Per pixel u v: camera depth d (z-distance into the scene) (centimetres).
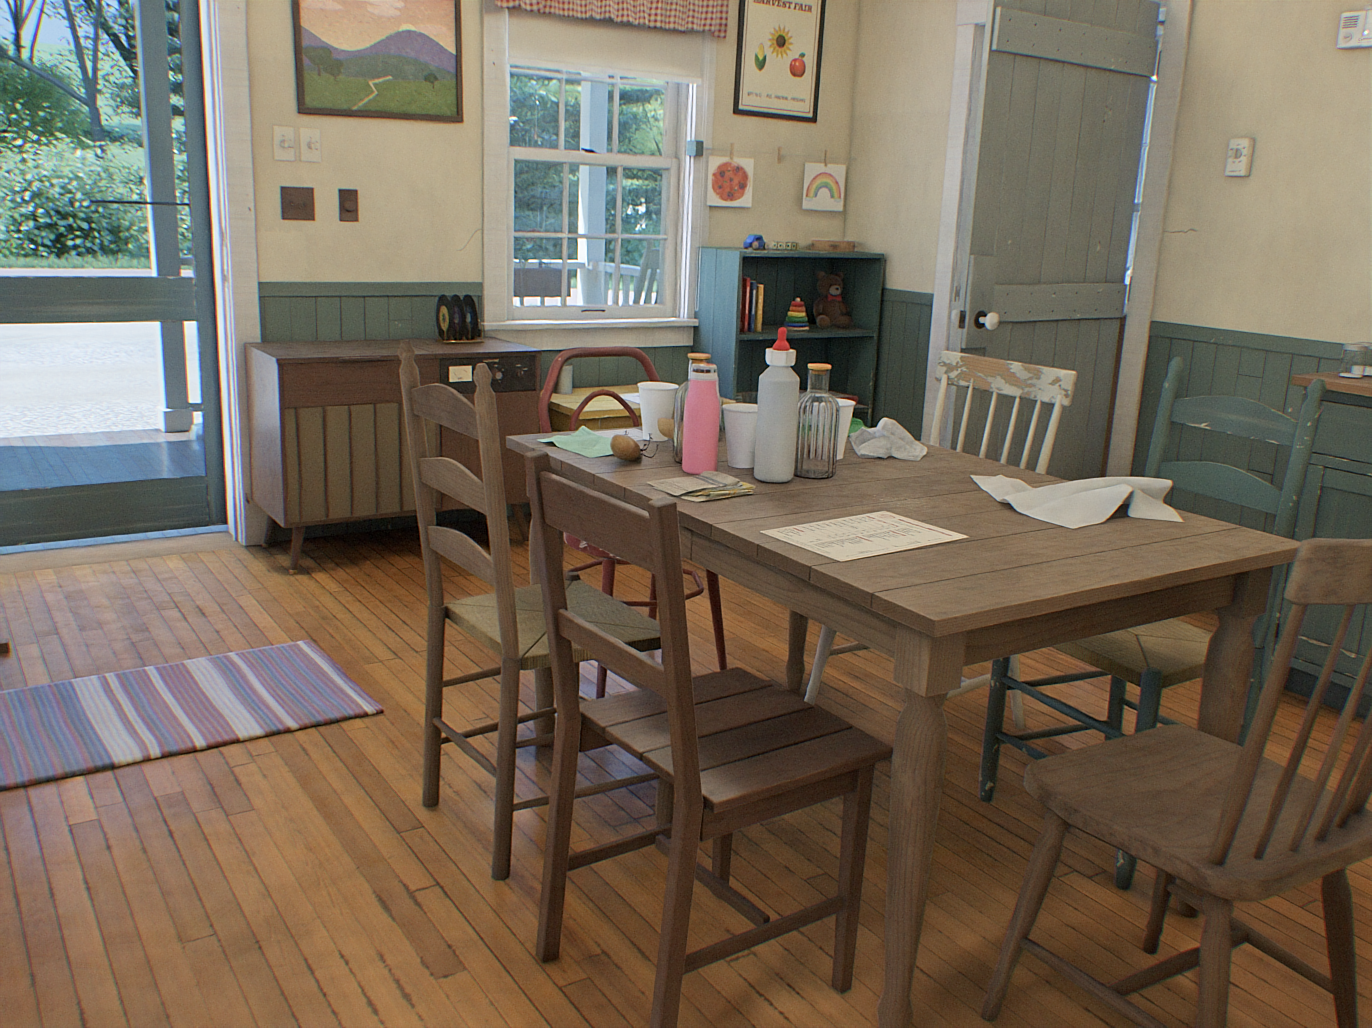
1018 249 397.1
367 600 392.8
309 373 400.8
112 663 333.1
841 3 534.5
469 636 365.0
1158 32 648.0
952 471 262.1
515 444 275.2
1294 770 161.1
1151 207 424.6
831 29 534.8
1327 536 331.4
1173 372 269.3
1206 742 204.3
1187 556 203.6
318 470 410.2
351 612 381.1
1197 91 407.7
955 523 218.3
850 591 181.0
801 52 528.1
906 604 172.4
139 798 261.4
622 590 414.1
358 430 414.5
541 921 210.6
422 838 250.3
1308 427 241.3
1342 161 369.9
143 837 246.0
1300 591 146.6
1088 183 412.1
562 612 195.1
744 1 506.0
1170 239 421.9
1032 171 392.8
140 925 217.1
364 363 410.0
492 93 456.6
